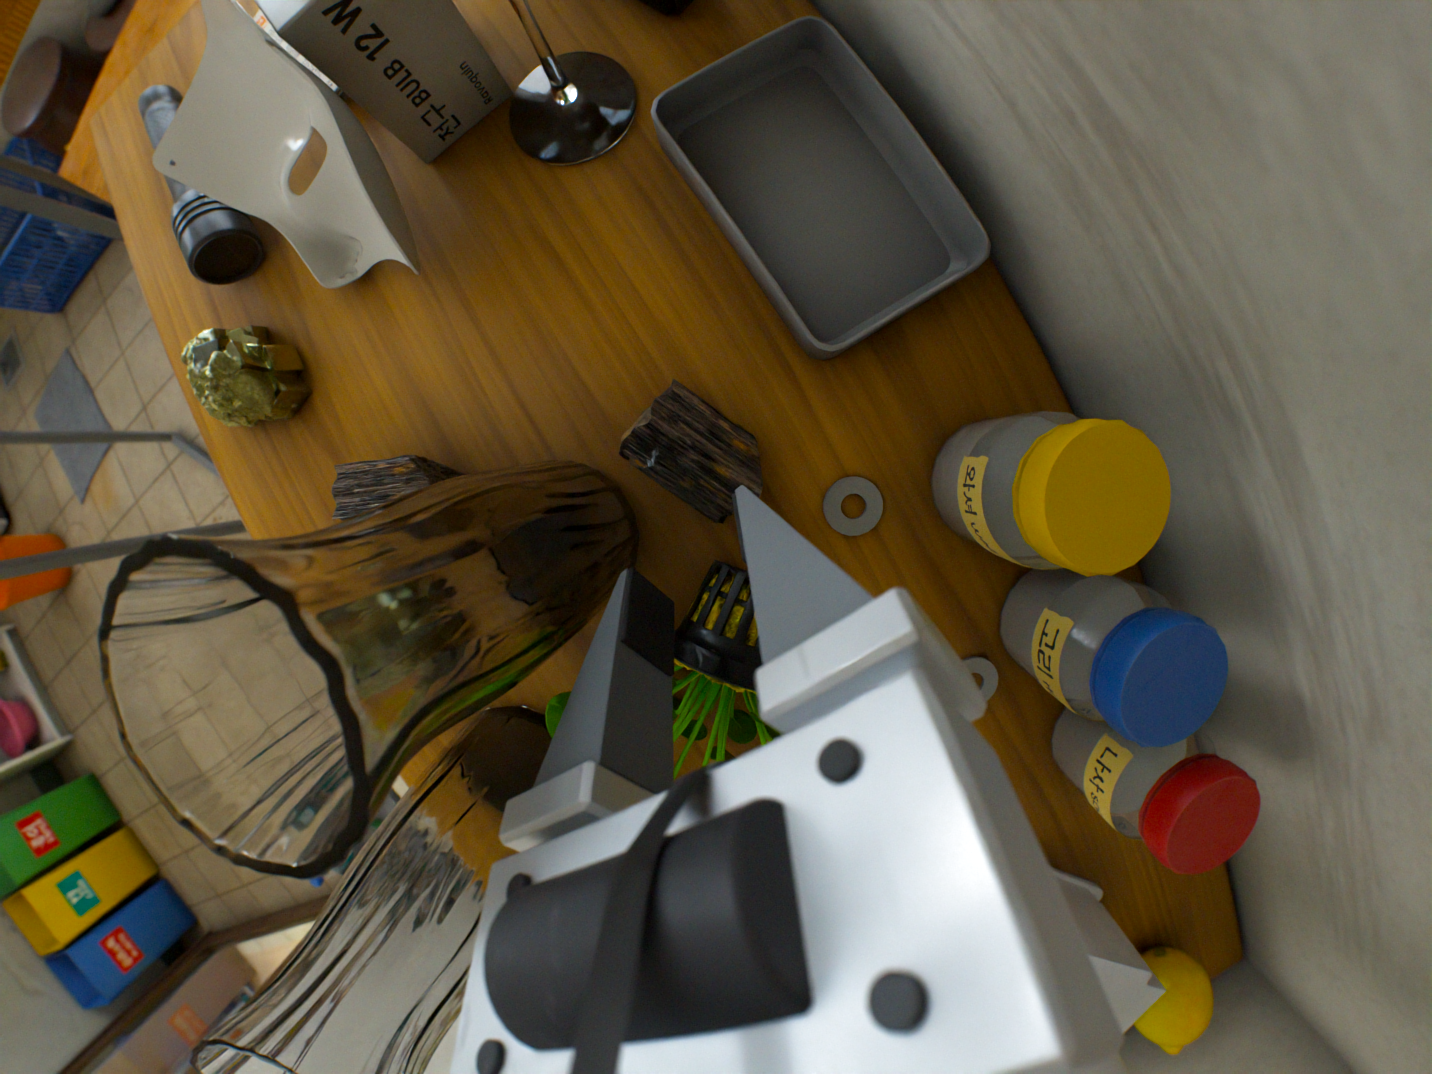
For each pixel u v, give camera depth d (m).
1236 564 0.191
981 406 0.255
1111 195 0.160
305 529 0.285
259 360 0.246
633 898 0.057
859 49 0.236
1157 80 0.116
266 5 0.139
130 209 0.266
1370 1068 0.169
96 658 1.309
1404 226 0.077
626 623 0.148
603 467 0.270
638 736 0.125
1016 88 0.167
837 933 0.051
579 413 0.268
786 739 0.076
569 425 0.269
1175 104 0.116
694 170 0.221
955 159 0.230
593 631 0.282
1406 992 0.139
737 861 0.054
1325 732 0.167
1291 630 0.171
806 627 0.097
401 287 0.264
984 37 0.163
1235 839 0.177
